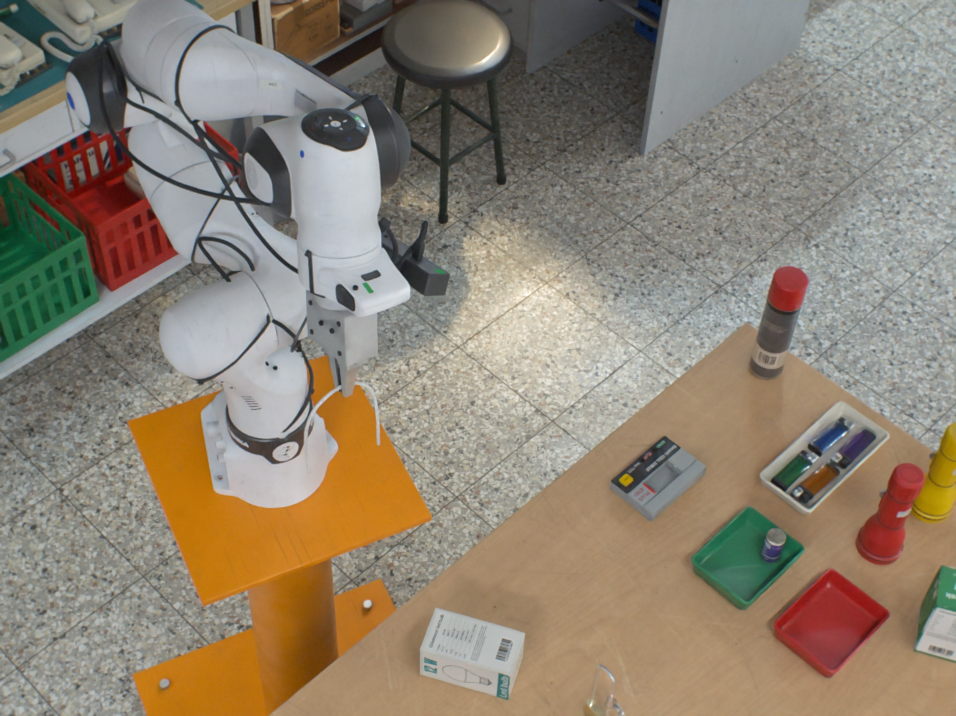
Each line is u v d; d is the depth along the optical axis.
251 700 2.811
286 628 2.331
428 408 3.303
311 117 1.471
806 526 2.064
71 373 3.335
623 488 2.072
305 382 1.956
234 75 1.665
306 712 1.857
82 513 3.091
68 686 2.833
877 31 4.255
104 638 2.902
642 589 1.989
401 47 3.401
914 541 2.054
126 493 3.127
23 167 3.192
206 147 1.724
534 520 2.056
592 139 3.910
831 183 3.828
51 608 2.942
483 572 1.999
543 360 3.405
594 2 4.110
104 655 2.878
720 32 3.789
